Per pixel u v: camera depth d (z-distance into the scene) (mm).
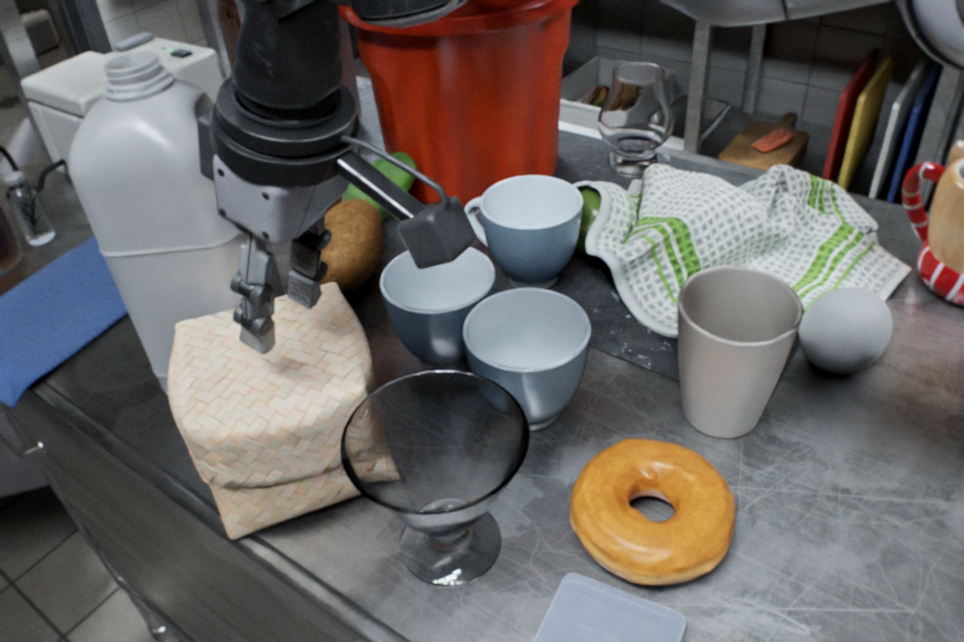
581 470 523
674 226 627
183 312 538
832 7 225
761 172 823
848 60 2312
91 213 485
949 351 587
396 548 483
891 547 457
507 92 720
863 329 536
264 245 384
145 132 462
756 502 492
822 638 416
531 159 786
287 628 755
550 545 478
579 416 562
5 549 1577
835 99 2403
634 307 640
